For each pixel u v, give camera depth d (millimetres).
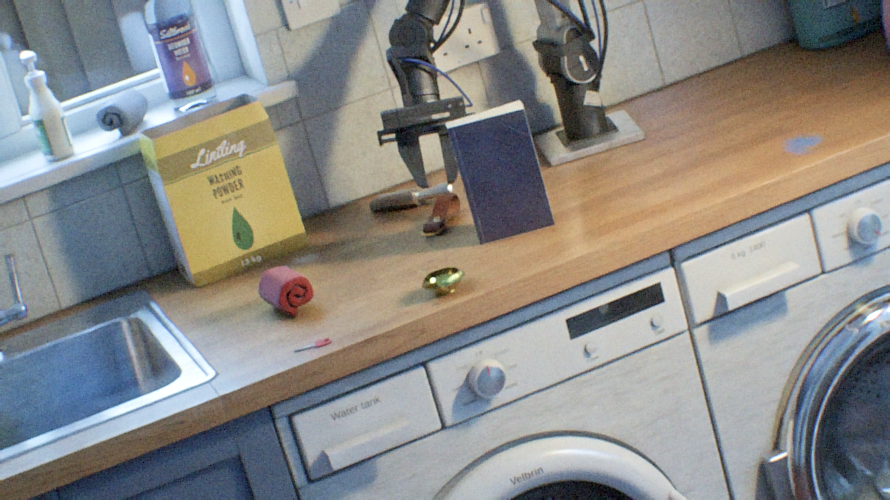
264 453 2853
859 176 3083
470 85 3482
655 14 3567
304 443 2875
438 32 3411
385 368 2895
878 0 3569
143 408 2823
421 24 3216
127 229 3339
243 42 3434
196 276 3247
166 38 3318
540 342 2962
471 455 2967
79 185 3299
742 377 3087
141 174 3329
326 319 2960
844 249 3097
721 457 3113
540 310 2954
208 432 2820
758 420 3112
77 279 3329
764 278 3034
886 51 3449
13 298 3300
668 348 3036
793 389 3104
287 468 2898
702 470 3097
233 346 2959
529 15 3491
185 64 3332
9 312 3196
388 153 3459
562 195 3196
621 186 3160
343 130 3426
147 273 3365
